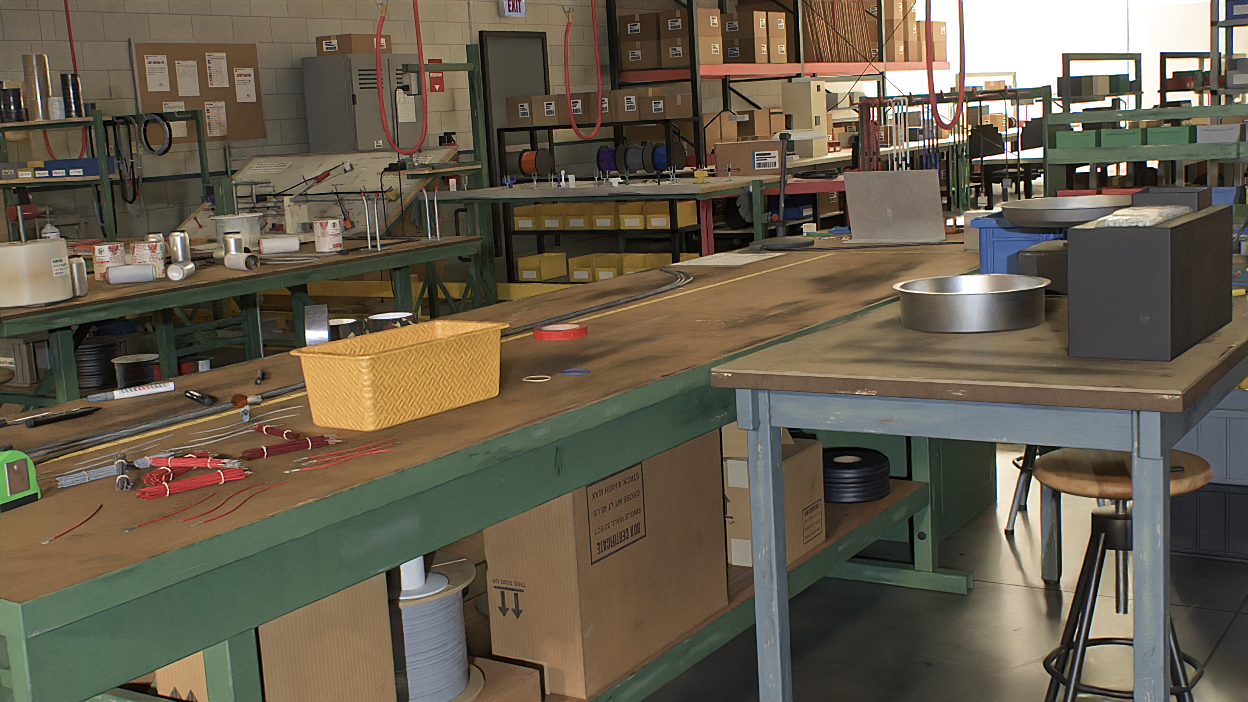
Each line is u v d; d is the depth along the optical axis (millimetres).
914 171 4389
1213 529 4067
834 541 3450
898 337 2691
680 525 2868
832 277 3662
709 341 2776
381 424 2140
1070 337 2383
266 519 1690
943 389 2272
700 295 3465
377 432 2129
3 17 9878
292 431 2173
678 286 3641
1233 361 2386
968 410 2316
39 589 1471
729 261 4146
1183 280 2347
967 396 2253
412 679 2342
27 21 10031
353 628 2110
